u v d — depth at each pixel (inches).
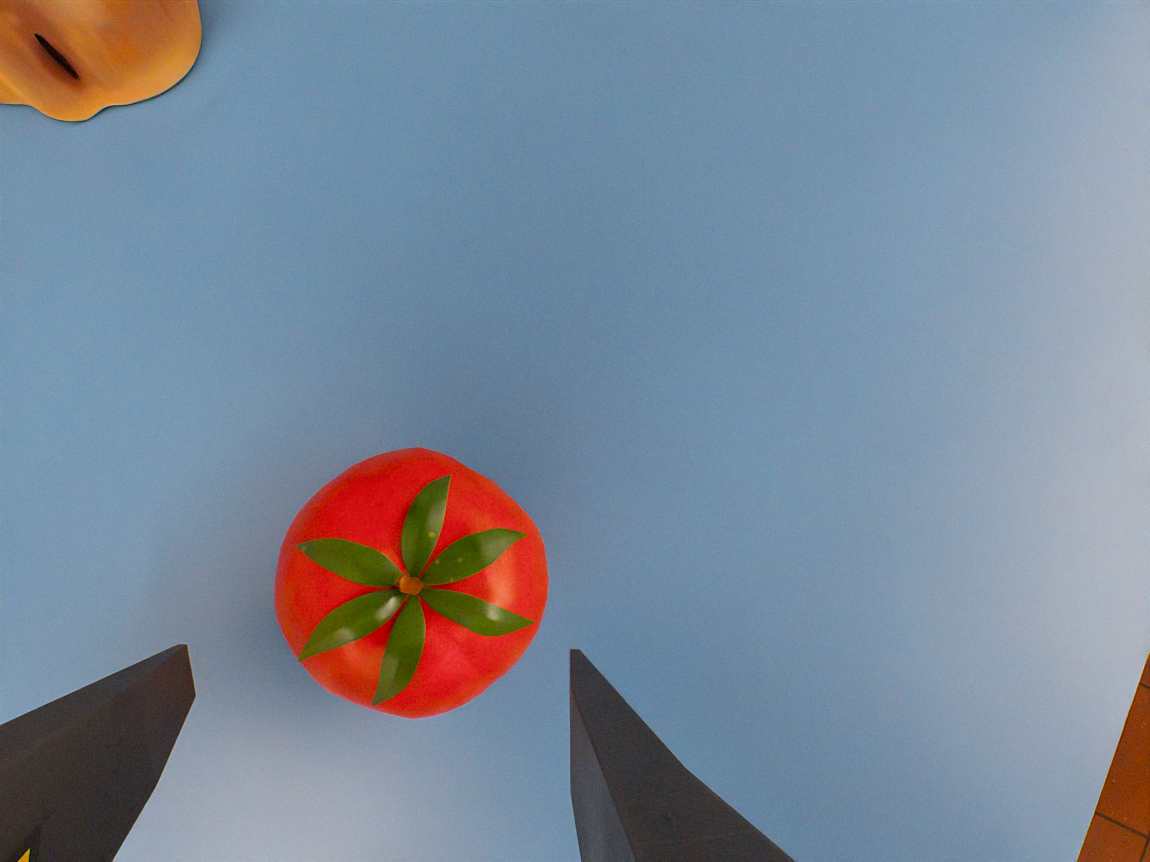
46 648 6.97
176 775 6.92
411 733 7.14
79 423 7.26
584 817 3.86
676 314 7.88
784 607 7.58
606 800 3.24
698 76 8.26
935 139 8.40
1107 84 8.69
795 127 8.27
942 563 7.77
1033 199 8.40
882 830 7.37
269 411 7.42
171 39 7.24
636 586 7.49
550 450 7.59
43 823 3.50
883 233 8.19
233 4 7.94
